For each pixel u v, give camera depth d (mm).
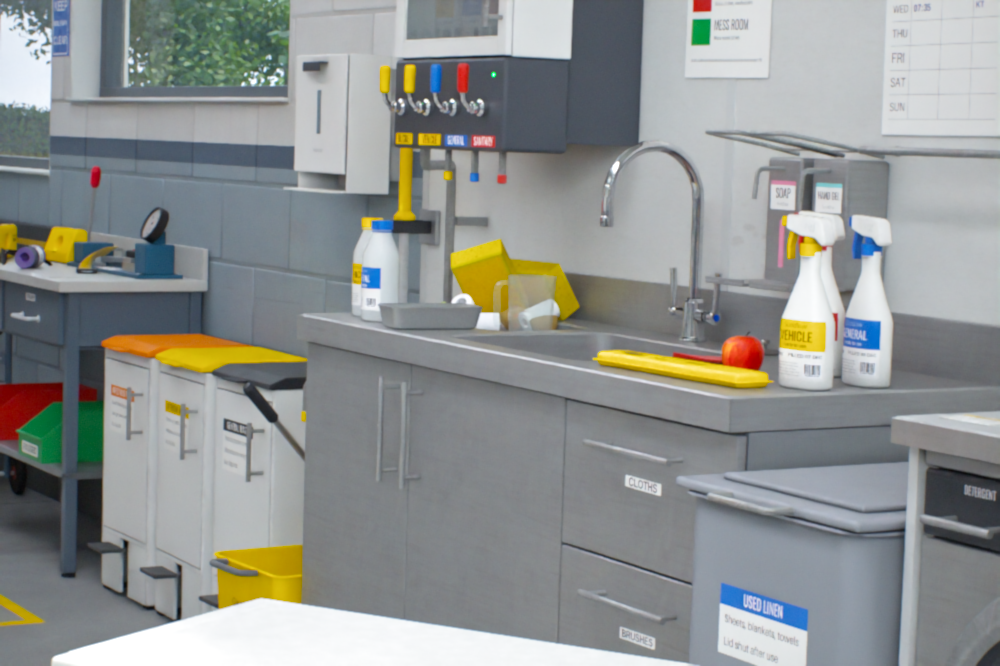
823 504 3064
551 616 3830
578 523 3752
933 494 2907
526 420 3892
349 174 5338
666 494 3529
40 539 6921
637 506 3599
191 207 6576
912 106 3820
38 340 6533
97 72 7492
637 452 3523
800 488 3136
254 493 5351
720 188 4307
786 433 3410
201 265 6459
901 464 3409
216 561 4832
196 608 5652
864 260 3559
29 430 6652
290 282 6000
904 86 3837
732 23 4258
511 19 4344
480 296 4651
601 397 3645
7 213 8042
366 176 5361
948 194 3752
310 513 4642
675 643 3513
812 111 4061
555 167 4821
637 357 3684
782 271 3992
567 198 4781
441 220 5259
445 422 4141
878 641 2978
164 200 6756
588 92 4469
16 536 6958
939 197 3772
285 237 6023
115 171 7113
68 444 6316
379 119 5365
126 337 6137
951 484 2877
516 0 4345
